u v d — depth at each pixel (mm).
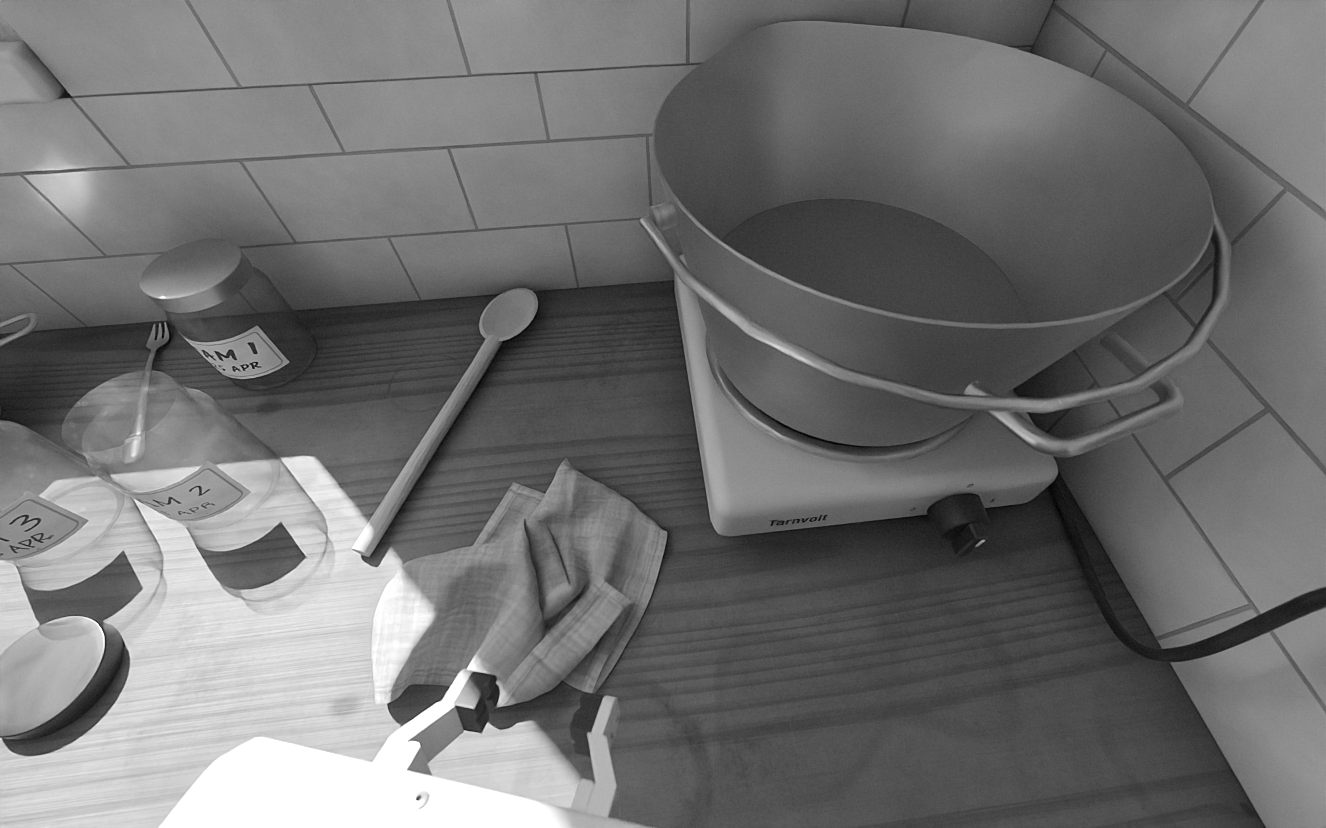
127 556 387
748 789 309
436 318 522
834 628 359
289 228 458
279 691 338
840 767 315
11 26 338
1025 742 322
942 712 331
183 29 342
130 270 473
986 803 306
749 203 423
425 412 459
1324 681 266
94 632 345
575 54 379
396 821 184
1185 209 269
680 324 478
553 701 335
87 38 340
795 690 338
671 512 407
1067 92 338
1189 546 327
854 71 388
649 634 357
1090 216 331
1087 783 311
